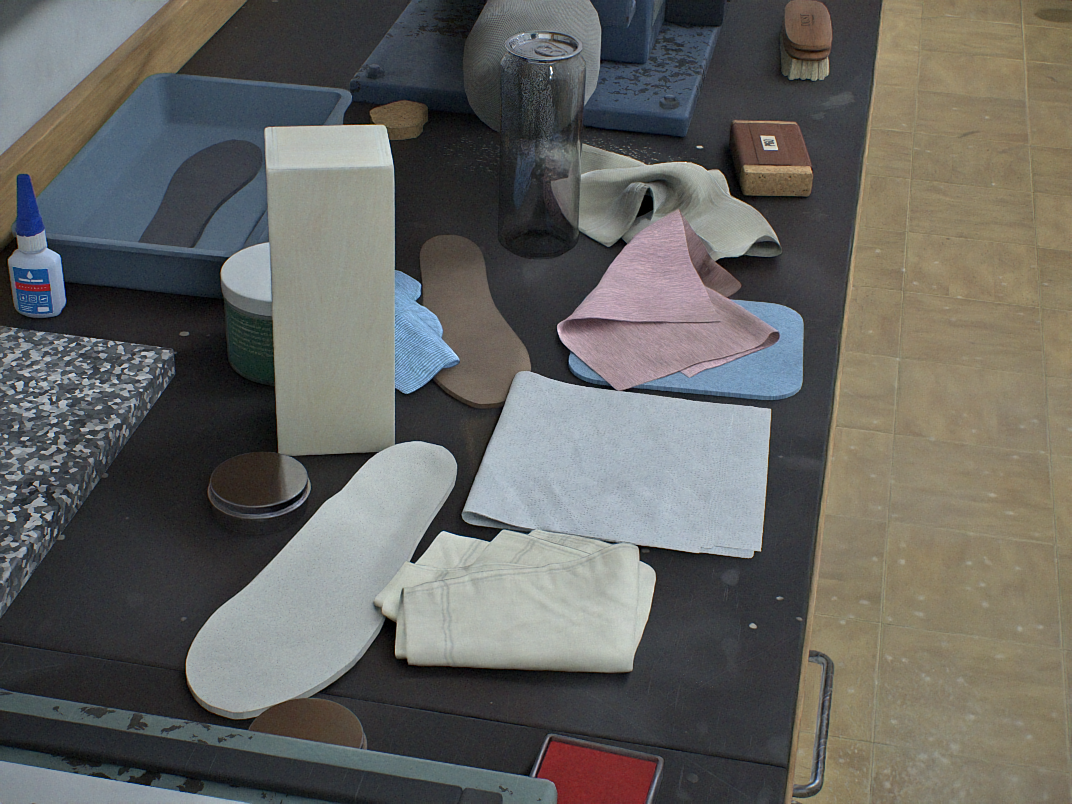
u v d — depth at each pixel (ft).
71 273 4.602
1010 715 7.644
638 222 4.904
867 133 5.586
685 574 3.681
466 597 3.500
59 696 3.326
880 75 13.602
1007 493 9.023
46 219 4.709
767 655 3.475
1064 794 7.257
